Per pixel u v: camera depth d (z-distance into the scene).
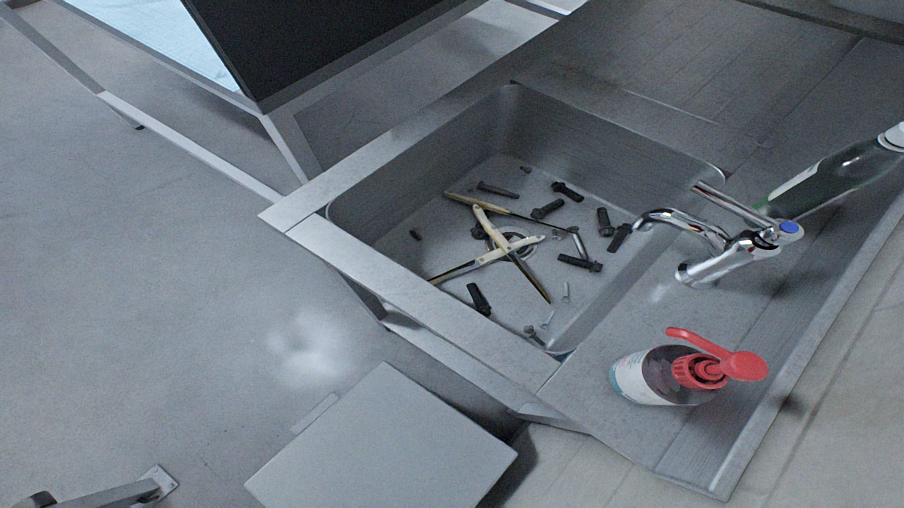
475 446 0.714
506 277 0.697
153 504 1.086
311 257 1.455
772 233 0.362
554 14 1.857
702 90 0.654
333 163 1.669
